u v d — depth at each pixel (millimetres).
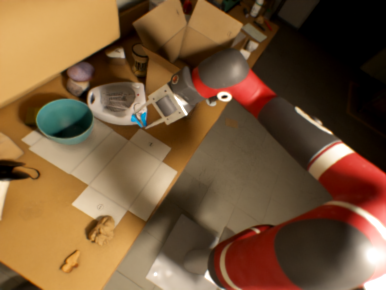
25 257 627
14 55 483
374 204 290
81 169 788
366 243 241
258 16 1775
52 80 930
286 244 304
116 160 847
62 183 748
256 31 1740
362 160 370
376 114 3204
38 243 650
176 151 958
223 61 445
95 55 1075
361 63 3925
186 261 1449
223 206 1845
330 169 381
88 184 771
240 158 2157
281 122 466
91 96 885
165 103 555
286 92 2981
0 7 446
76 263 644
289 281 311
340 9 5045
